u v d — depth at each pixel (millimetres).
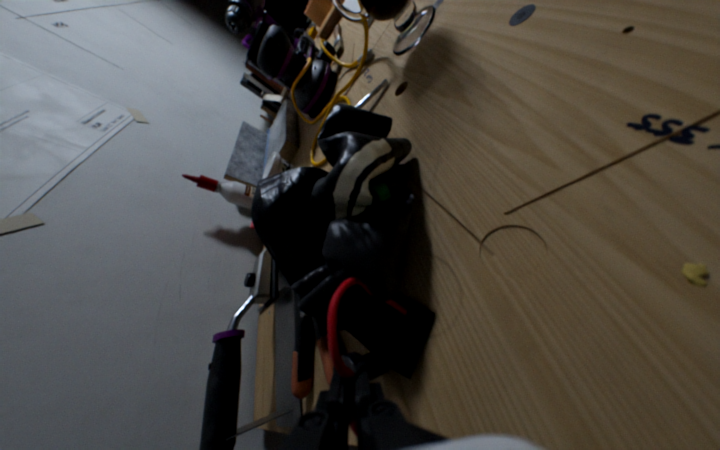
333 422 66
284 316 283
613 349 70
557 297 86
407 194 146
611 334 72
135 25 583
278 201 164
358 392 74
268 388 275
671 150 70
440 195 147
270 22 461
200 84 668
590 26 99
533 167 106
